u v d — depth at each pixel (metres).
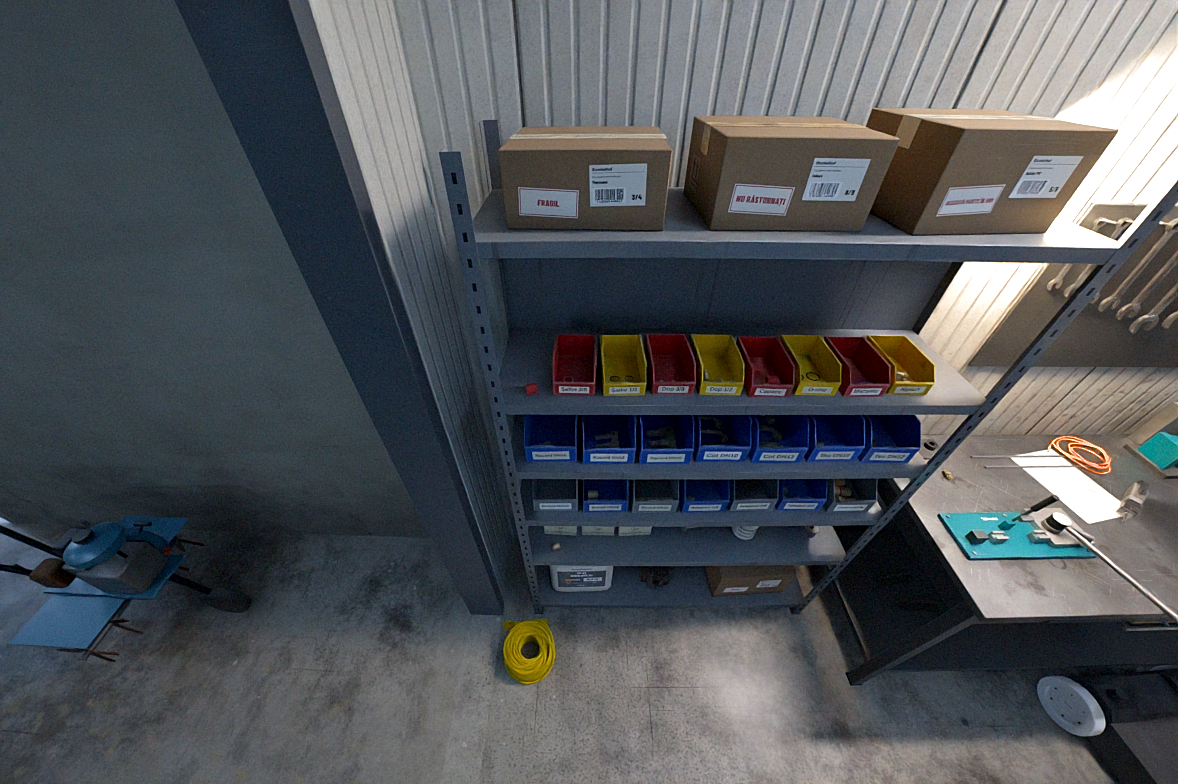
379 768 1.500
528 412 1.024
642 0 0.781
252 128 0.600
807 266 1.109
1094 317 1.213
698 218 0.814
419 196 0.949
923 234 0.743
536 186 0.722
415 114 0.915
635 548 1.601
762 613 1.908
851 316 1.211
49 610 1.613
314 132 0.604
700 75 0.861
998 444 1.533
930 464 1.131
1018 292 1.179
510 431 1.641
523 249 0.743
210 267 1.183
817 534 1.623
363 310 0.816
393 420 1.030
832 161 0.676
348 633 1.867
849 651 1.771
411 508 2.045
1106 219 1.005
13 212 1.074
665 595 1.881
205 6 0.505
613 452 1.169
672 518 1.364
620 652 1.799
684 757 1.515
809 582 2.011
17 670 1.731
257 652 1.802
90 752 1.521
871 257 0.734
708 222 0.765
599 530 1.620
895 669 1.545
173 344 1.379
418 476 1.188
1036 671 1.677
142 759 1.508
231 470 1.873
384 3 0.757
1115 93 0.846
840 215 0.737
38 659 1.766
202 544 2.071
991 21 0.778
